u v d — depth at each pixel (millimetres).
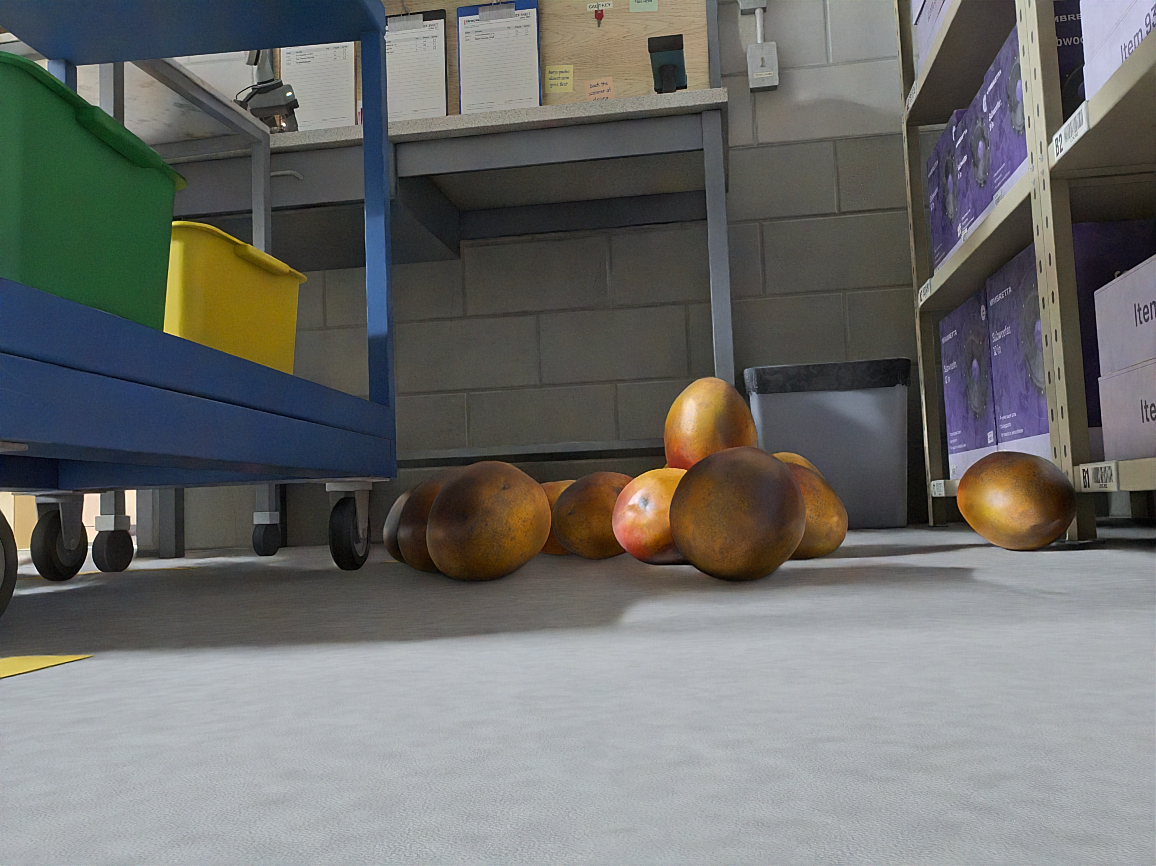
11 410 596
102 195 800
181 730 336
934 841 199
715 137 2032
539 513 1008
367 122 1420
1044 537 1118
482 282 2700
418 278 2729
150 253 885
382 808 236
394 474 1393
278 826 226
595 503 1312
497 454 2228
